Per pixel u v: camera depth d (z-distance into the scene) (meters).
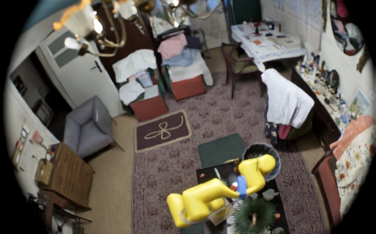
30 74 3.104
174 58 2.787
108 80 2.549
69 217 1.484
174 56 2.849
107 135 2.171
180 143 2.336
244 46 2.480
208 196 0.605
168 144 2.363
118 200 1.900
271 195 1.050
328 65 1.621
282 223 0.874
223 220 1.022
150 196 1.876
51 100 3.708
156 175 2.070
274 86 1.532
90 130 2.221
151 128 2.645
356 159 0.724
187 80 2.615
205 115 2.576
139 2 0.518
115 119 3.033
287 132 1.526
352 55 1.072
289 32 2.362
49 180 1.338
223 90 2.857
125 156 2.392
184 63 2.693
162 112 2.802
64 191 1.450
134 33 2.959
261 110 2.377
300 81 1.918
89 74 2.379
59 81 2.322
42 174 1.333
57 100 3.980
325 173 1.195
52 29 2.029
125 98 2.463
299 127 1.396
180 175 2.004
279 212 0.944
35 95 3.311
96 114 2.055
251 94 2.642
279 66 2.976
